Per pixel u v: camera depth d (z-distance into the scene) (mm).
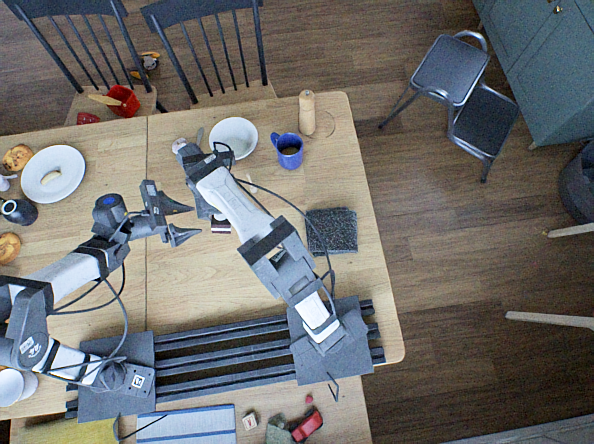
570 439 1281
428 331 1632
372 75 2137
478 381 1556
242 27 2282
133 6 2364
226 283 969
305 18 2303
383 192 1873
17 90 2136
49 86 2142
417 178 1899
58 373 612
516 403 1523
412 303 1676
